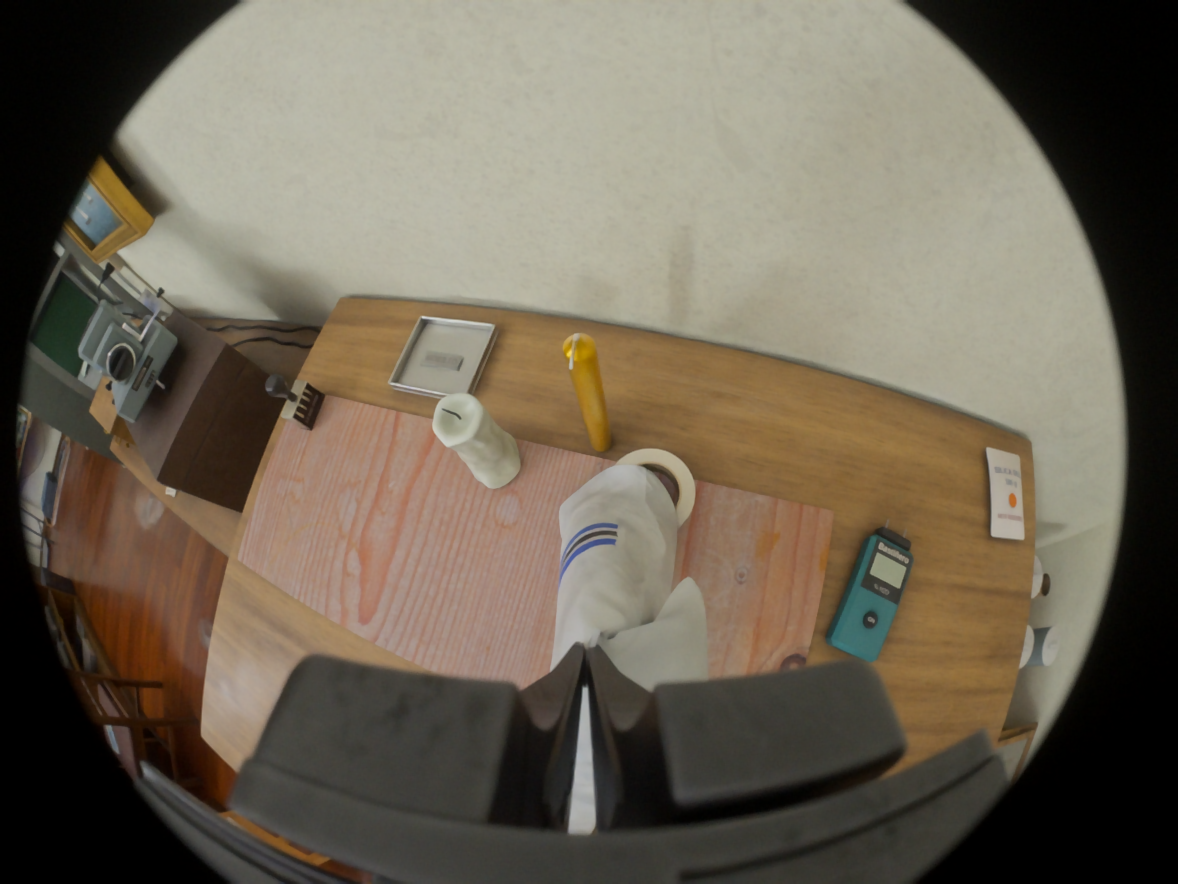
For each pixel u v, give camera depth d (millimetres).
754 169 255
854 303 338
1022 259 185
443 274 497
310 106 260
